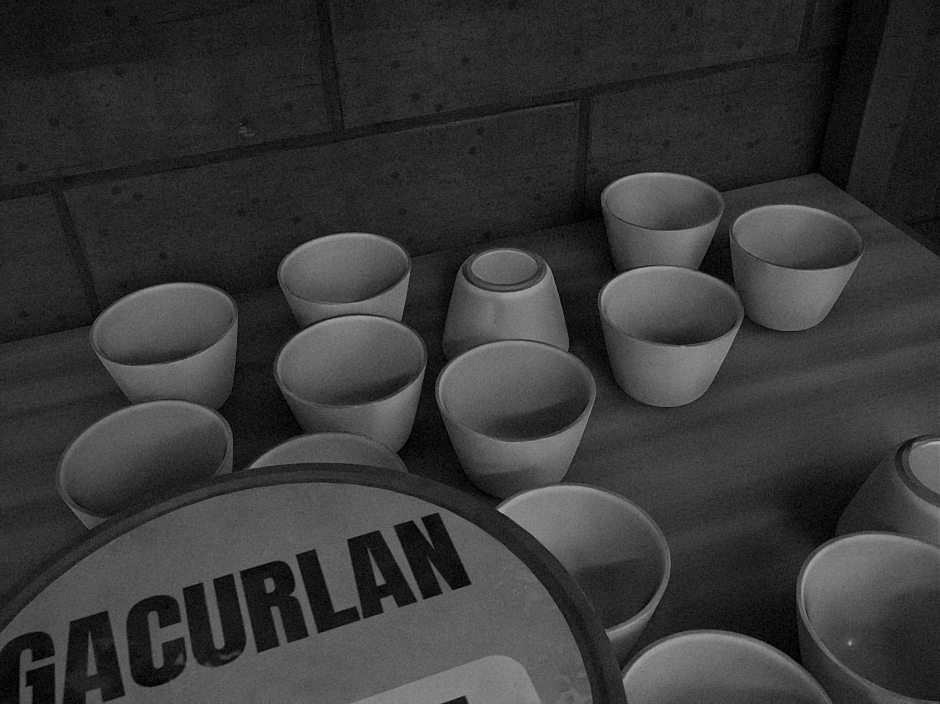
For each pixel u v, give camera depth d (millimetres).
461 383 553
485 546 301
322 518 313
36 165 642
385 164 731
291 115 683
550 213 811
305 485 325
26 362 663
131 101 639
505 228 804
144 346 624
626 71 756
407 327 574
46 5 589
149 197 682
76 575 297
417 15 672
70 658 272
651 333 638
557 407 562
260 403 620
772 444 575
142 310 618
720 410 602
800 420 592
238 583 292
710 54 774
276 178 707
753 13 765
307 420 535
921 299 692
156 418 528
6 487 566
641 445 578
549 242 772
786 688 385
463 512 313
